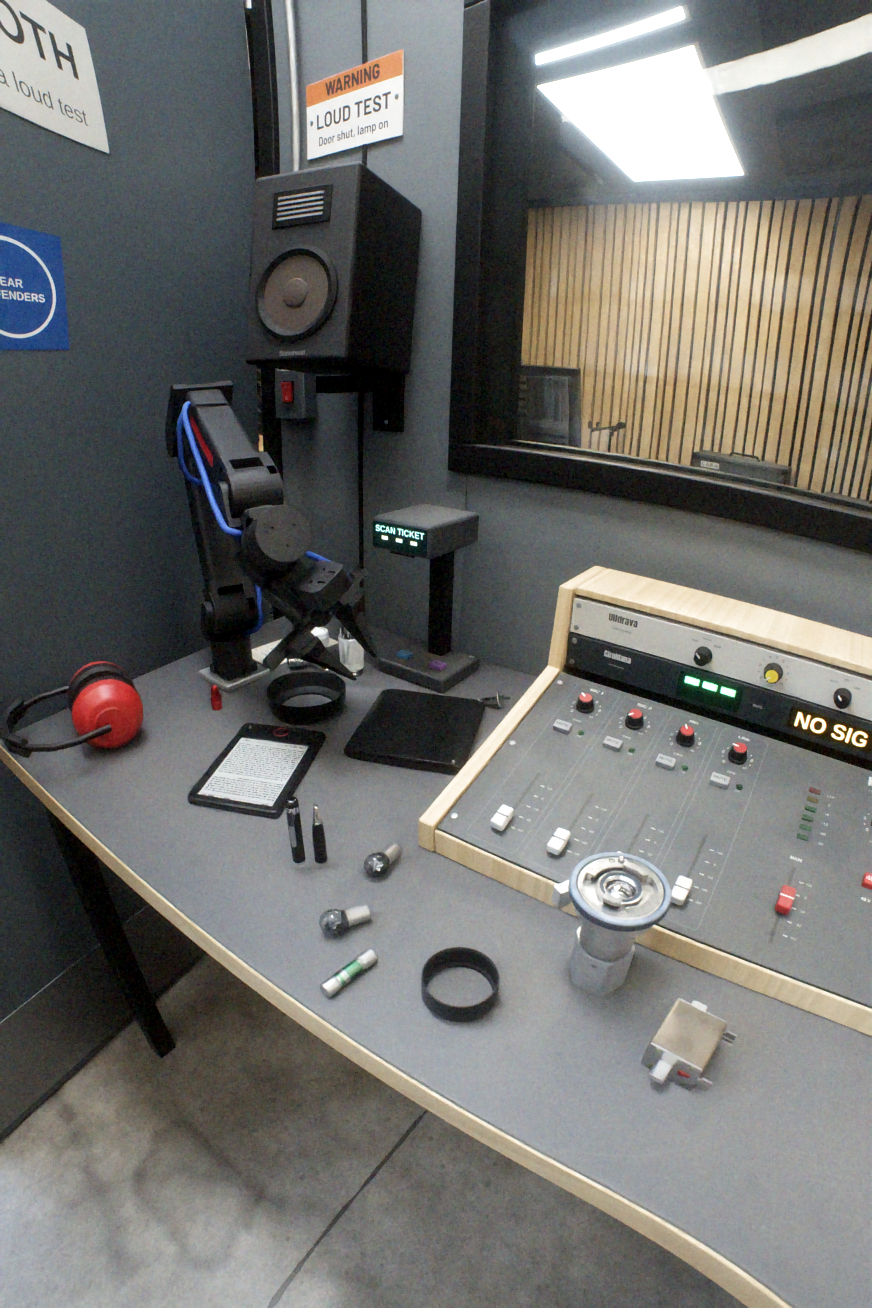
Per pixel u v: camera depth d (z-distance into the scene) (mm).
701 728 679
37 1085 951
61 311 715
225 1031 1179
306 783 720
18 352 684
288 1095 1064
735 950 474
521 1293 775
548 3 644
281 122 856
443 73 698
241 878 579
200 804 669
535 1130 372
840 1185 326
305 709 815
